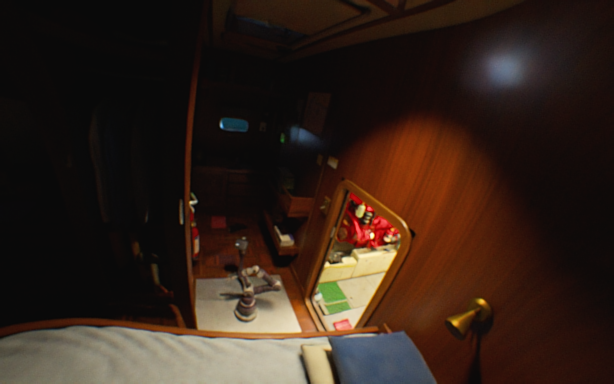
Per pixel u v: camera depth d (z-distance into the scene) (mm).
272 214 2298
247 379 614
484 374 536
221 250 2059
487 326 544
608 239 380
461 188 670
